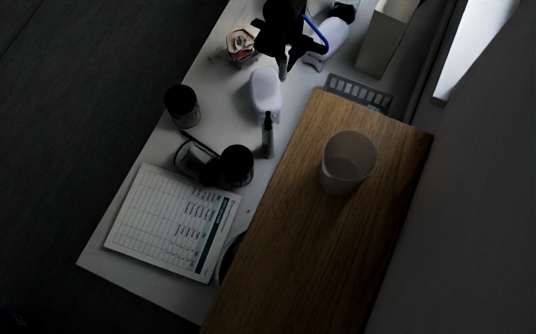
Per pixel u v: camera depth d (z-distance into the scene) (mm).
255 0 1224
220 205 1024
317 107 701
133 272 988
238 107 1119
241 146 985
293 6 790
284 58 942
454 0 1143
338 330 595
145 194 1031
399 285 519
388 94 1048
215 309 603
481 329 280
